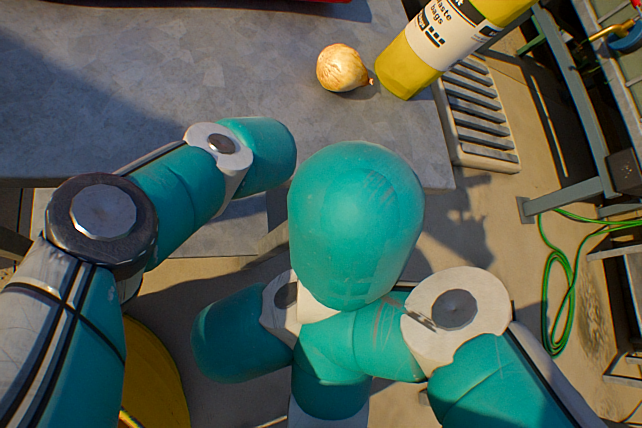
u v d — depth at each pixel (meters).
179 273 0.735
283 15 0.239
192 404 0.672
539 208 1.265
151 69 0.185
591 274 1.595
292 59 0.232
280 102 0.218
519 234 1.303
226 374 0.070
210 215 0.067
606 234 1.834
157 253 0.052
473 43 0.198
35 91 0.150
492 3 0.164
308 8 0.253
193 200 0.060
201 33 0.205
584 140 2.017
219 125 0.076
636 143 0.861
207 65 0.202
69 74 0.160
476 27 0.184
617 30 0.807
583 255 1.583
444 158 0.273
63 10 0.166
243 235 0.642
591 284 1.572
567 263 1.449
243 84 0.210
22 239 0.393
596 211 1.807
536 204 1.279
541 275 1.324
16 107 0.144
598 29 0.935
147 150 0.175
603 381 1.448
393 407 0.877
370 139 0.243
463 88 1.258
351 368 0.060
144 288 0.692
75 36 0.166
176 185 0.056
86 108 0.162
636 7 0.780
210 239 0.613
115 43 0.177
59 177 0.150
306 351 0.064
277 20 0.235
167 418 0.251
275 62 0.225
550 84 1.962
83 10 0.171
